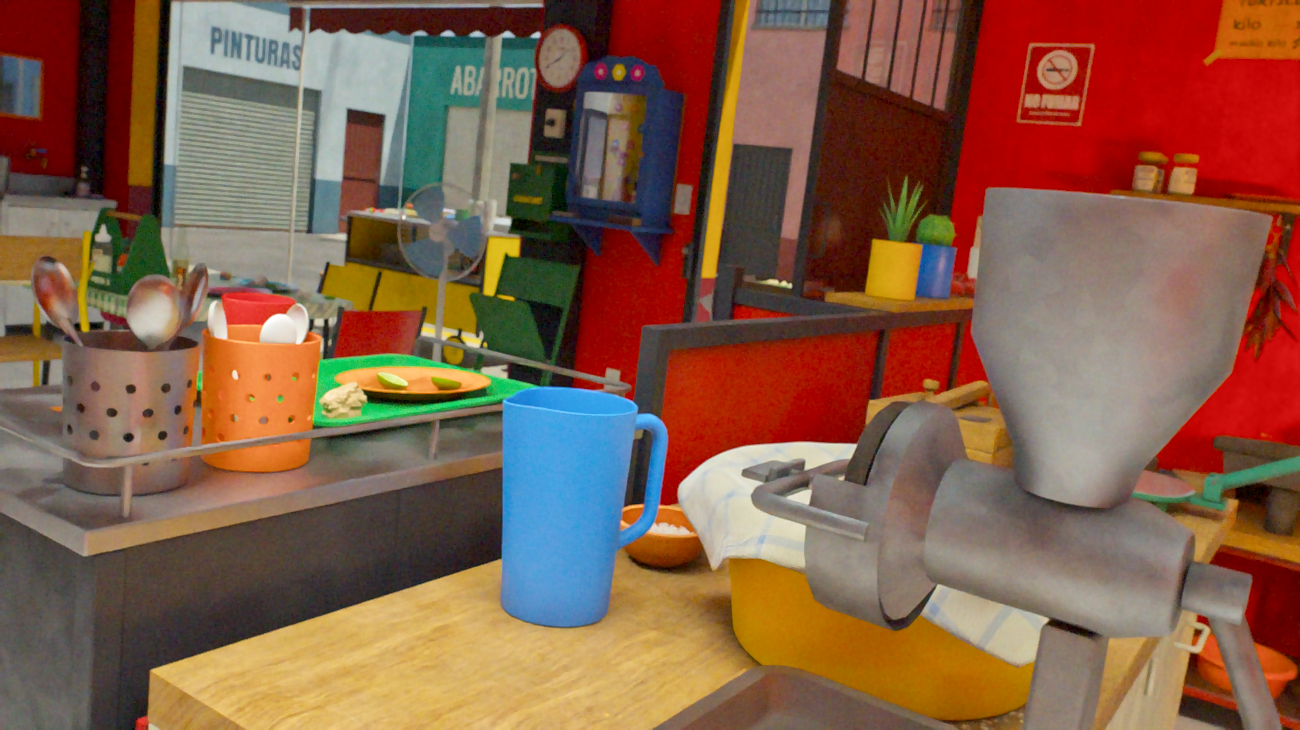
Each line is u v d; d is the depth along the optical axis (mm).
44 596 857
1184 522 1589
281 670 812
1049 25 3420
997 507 548
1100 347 485
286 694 777
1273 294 2924
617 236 4443
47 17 6356
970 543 550
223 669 803
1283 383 3109
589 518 934
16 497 834
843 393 1940
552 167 4296
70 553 829
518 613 954
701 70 4165
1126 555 512
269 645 850
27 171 6417
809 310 2112
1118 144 3324
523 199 4395
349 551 992
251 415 951
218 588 881
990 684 849
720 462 991
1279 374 3113
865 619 591
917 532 561
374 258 7715
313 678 805
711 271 4325
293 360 960
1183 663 1778
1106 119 3339
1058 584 527
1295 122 3055
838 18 2744
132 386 937
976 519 551
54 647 852
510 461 931
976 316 545
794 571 857
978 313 542
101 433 848
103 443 849
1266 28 3081
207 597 874
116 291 3417
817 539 567
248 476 952
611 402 1012
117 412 934
